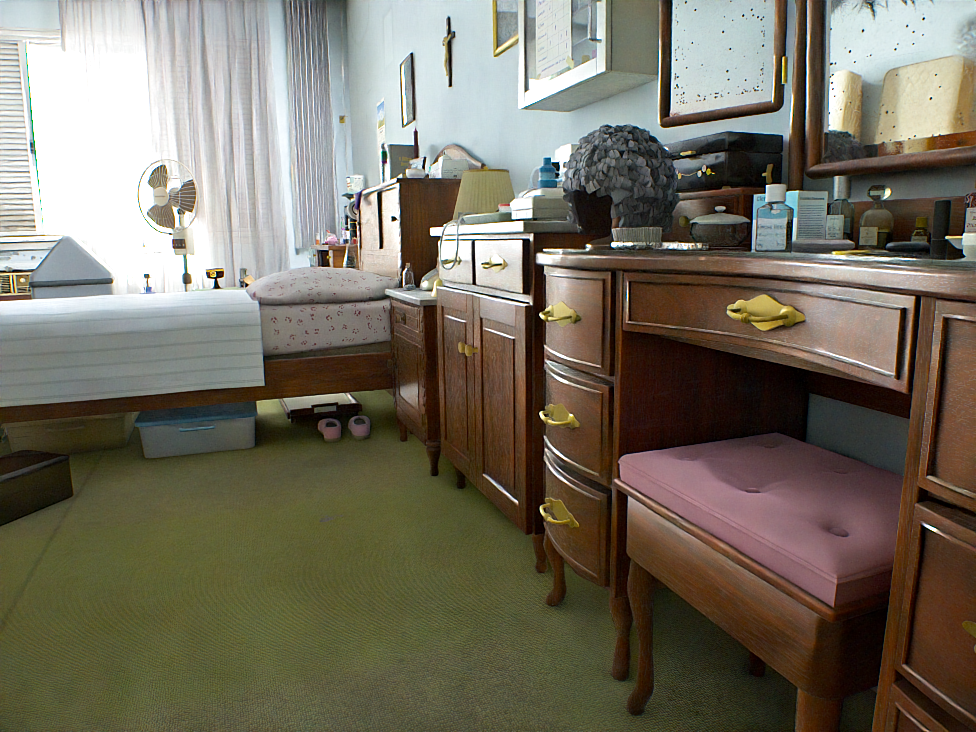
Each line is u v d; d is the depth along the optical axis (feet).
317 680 4.027
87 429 8.515
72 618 4.687
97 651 4.300
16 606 4.834
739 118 4.546
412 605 4.871
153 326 7.728
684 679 3.983
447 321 6.614
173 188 11.055
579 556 4.057
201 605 4.878
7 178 15.583
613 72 5.113
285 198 17.821
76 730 3.570
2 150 15.457
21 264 15.876
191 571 5.393
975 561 1.790
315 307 8.524
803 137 3.842
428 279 8.153
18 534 6.075
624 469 3.469
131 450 8.605
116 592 5.055
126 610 4.802
